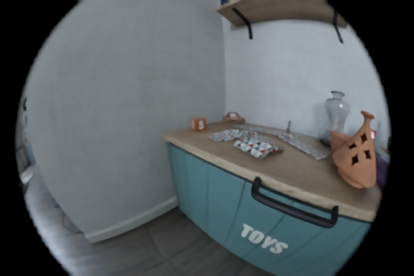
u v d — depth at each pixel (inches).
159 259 10.63
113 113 11.40
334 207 2.23
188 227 17.79
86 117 8.71
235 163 7.15
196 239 15.29
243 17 12.60
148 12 8.13
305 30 7.22
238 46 19.46
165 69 14.73
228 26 18.40
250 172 6.27
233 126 18.26
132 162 14.85
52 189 4.39
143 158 16.08
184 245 13.98
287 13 6.65
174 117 18.43
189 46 15.97
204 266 10.16
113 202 12.99
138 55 11.05
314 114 13.21
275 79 16.92
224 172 8.64
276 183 5.09
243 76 21.68
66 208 5.98
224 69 24.11
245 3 8.15
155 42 11.81
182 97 18.47
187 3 10.91
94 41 5.46
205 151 9.08
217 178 9.42
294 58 12.33
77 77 6.06
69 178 7.31
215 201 10.54
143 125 14.98
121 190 13.99
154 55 12.66
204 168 10.41
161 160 18.57
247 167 6.60
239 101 24.47
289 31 9.92
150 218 18.35
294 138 11.45
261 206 6.63
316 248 2.65
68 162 7.27
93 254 5.85
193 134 13.90
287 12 6.37
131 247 11.40
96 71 7.83
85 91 7.66
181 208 19.51
